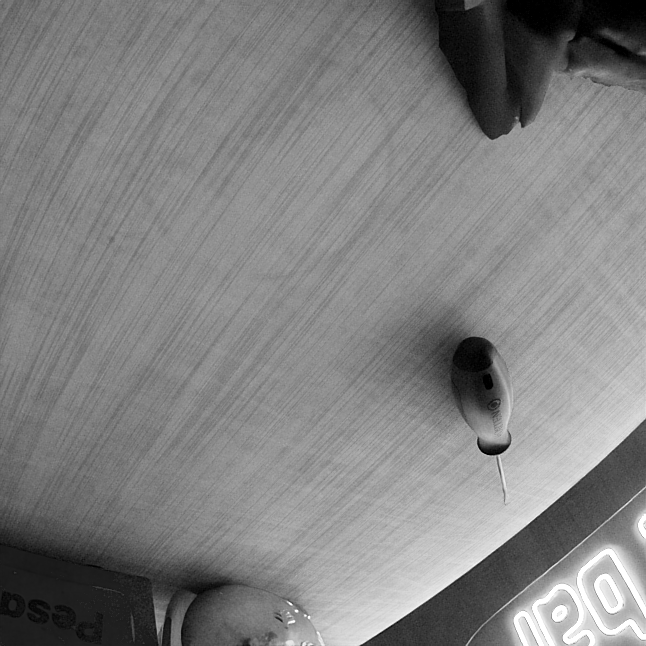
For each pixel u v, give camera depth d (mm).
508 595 1054
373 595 395
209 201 183
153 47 147
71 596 245
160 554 297
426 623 1178
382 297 226
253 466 268
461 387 243
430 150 192
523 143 198
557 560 1005
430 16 161
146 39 145
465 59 160
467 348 236
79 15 134
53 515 257
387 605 414
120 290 193
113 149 163
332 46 161
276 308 216
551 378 288
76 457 236
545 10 135
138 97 155
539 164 206
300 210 194
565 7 133
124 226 179
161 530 283
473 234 218
